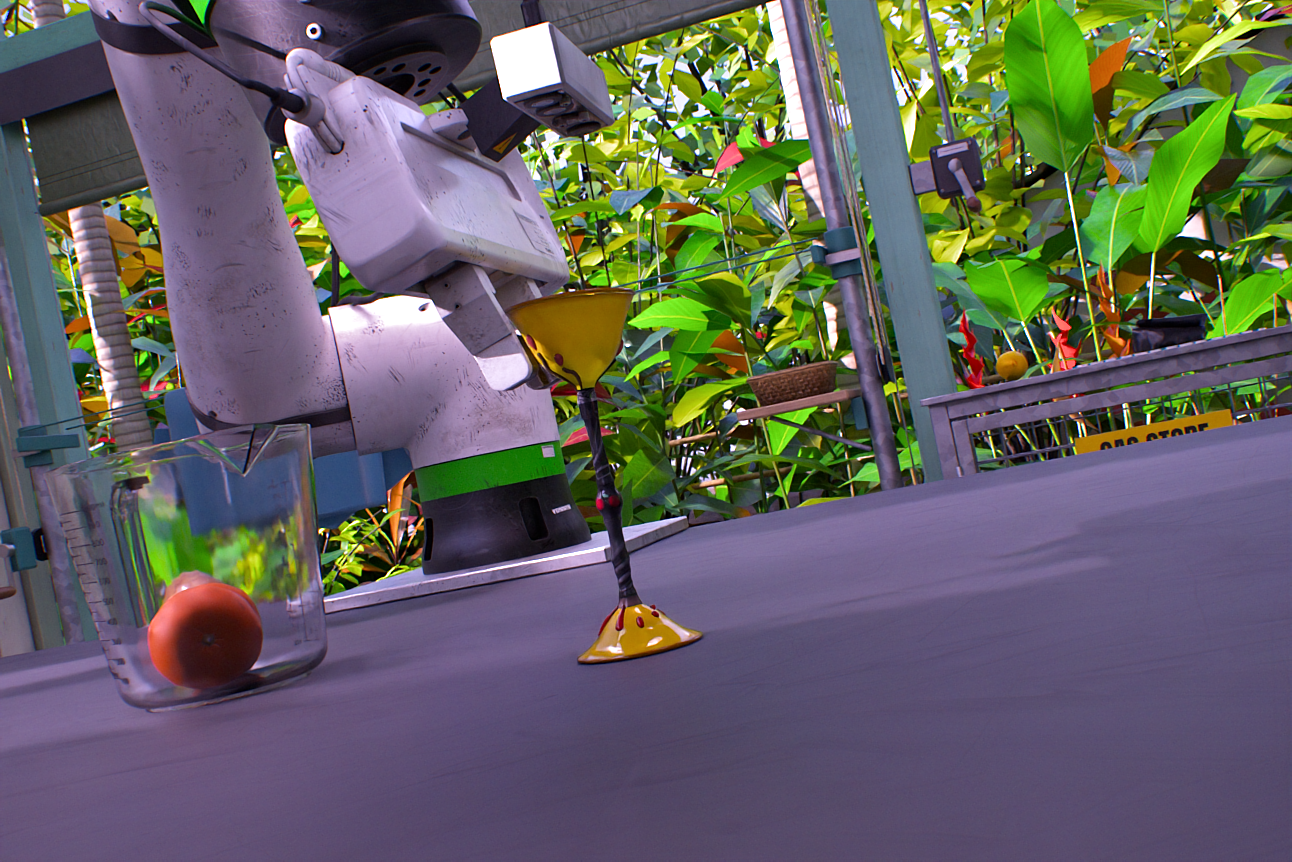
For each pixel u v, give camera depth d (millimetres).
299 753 505
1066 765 289
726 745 373
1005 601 523
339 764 465
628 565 596
